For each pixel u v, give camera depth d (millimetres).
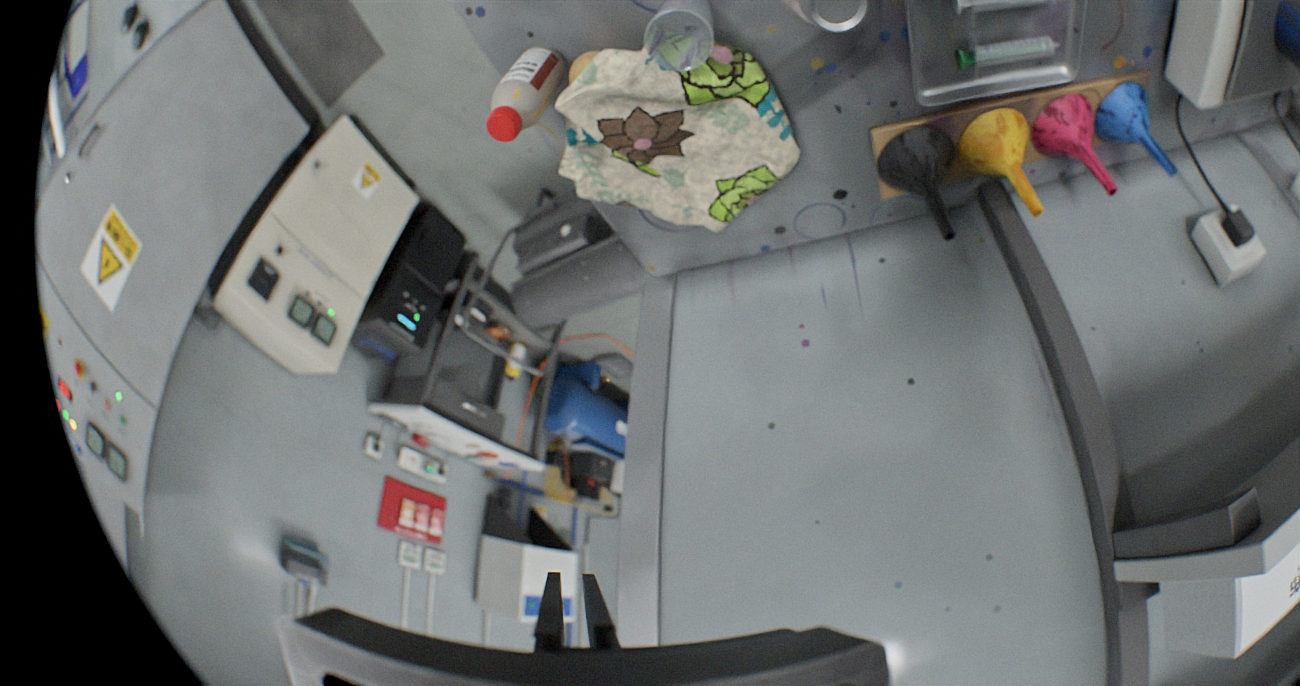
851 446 402
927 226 544
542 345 2290
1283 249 286
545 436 2599
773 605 315
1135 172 469
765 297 557
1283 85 232
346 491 1143
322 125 1283
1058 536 267
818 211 527
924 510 336
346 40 1043
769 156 416
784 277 568
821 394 450
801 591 318
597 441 2539
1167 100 385
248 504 629
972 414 379
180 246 543
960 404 391
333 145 1135
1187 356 305
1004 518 301
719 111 386
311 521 893
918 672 229
